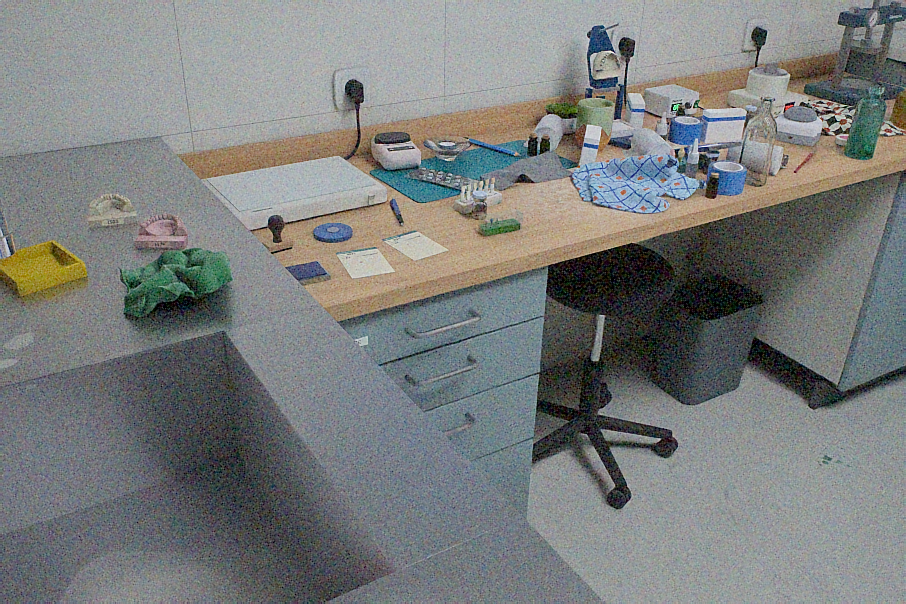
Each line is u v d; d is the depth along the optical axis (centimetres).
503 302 155.4
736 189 177.8
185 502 108.9
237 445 116.0
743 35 246.4
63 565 99.4
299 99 183.9
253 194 162.8
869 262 222.8
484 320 154.9
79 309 110.8
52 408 99.6
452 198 173.6
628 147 201.9
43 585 96.8
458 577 72.7
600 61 204.5
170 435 109.6
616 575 192.5
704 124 206.9
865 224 221.2
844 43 235.9
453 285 145.2
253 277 119.8
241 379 104.9
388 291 138.4
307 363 101.0
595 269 200.8
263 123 182.0
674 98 221.4
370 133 194.3
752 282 257.7
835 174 190.6
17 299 112.7
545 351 261.0
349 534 82.1
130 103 166.3
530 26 206.9
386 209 167.8
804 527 207.5
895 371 266.4
